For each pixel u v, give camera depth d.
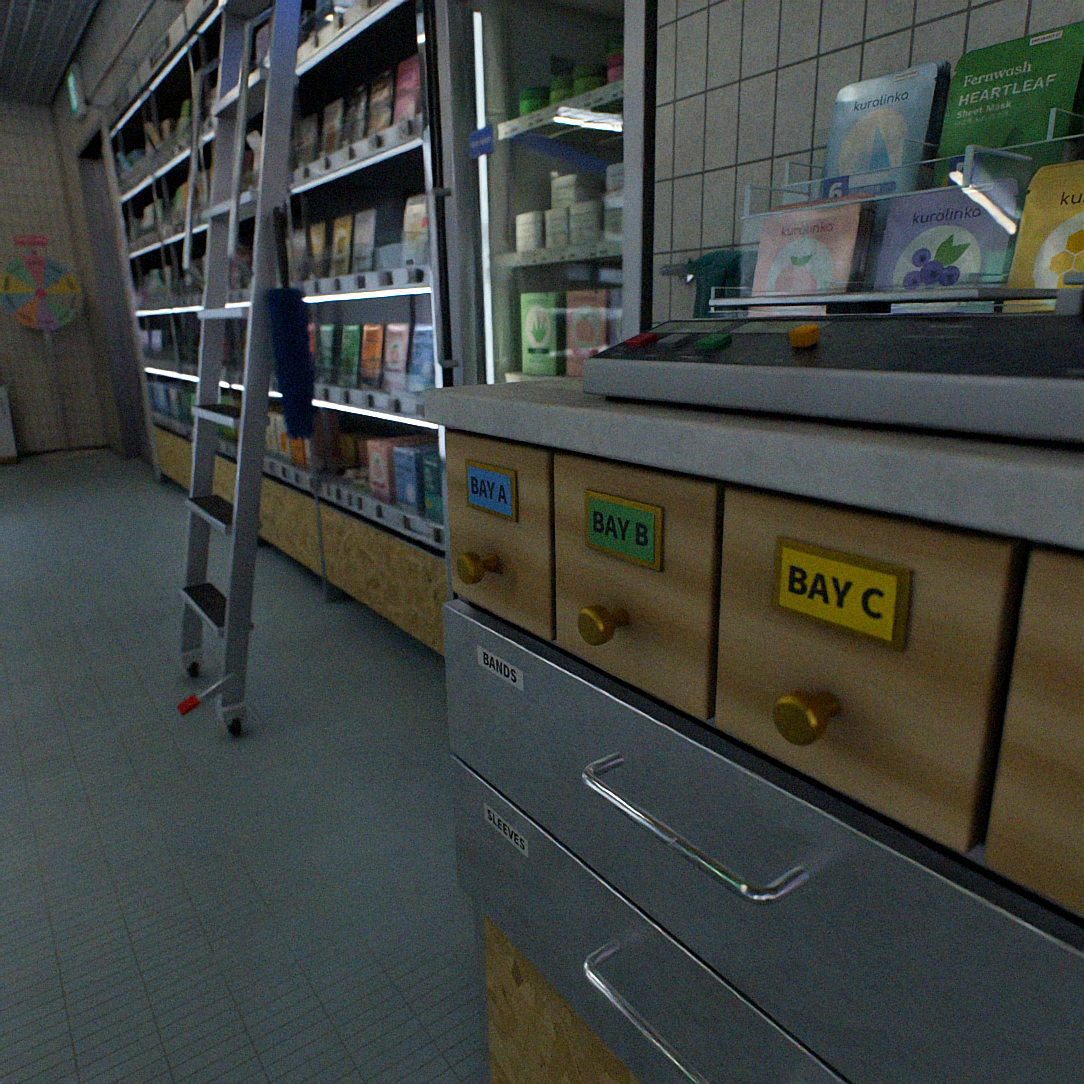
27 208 5.773
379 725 1.924
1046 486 0.294
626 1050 0.606
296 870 1.421
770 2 1.004
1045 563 0.305
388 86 2.049
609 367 0.531
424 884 1.379
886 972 0.398
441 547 2.000
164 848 1.488
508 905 0.726
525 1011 0.778
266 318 1.734
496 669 0.667
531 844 0.671
